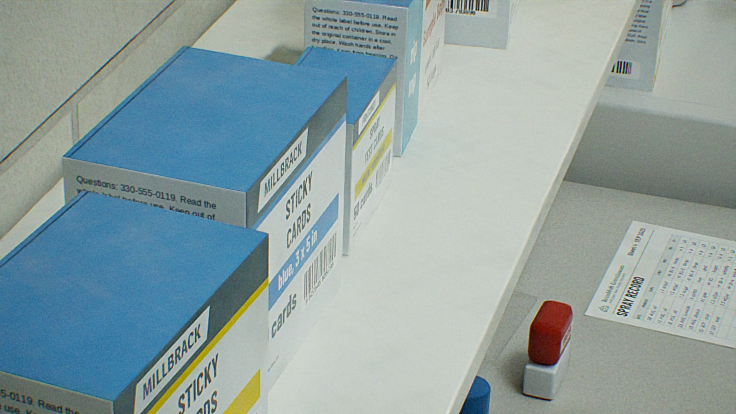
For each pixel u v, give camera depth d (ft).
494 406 5.513
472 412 5.019
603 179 6.932
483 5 4.453
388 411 3.109
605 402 5.552
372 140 3.607
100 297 2.542
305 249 3.193
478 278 3.514
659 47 6.909
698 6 7.668
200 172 2.887
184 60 3.270
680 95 6.864
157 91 3.150
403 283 3.488
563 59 4.462
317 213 3.222
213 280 2.594
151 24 4.233
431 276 3.515
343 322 3.356
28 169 3.707
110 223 2.731
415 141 4.033
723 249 6.410
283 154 2.977
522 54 4.481
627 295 6.108
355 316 3.376
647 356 5.789
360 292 3.453
